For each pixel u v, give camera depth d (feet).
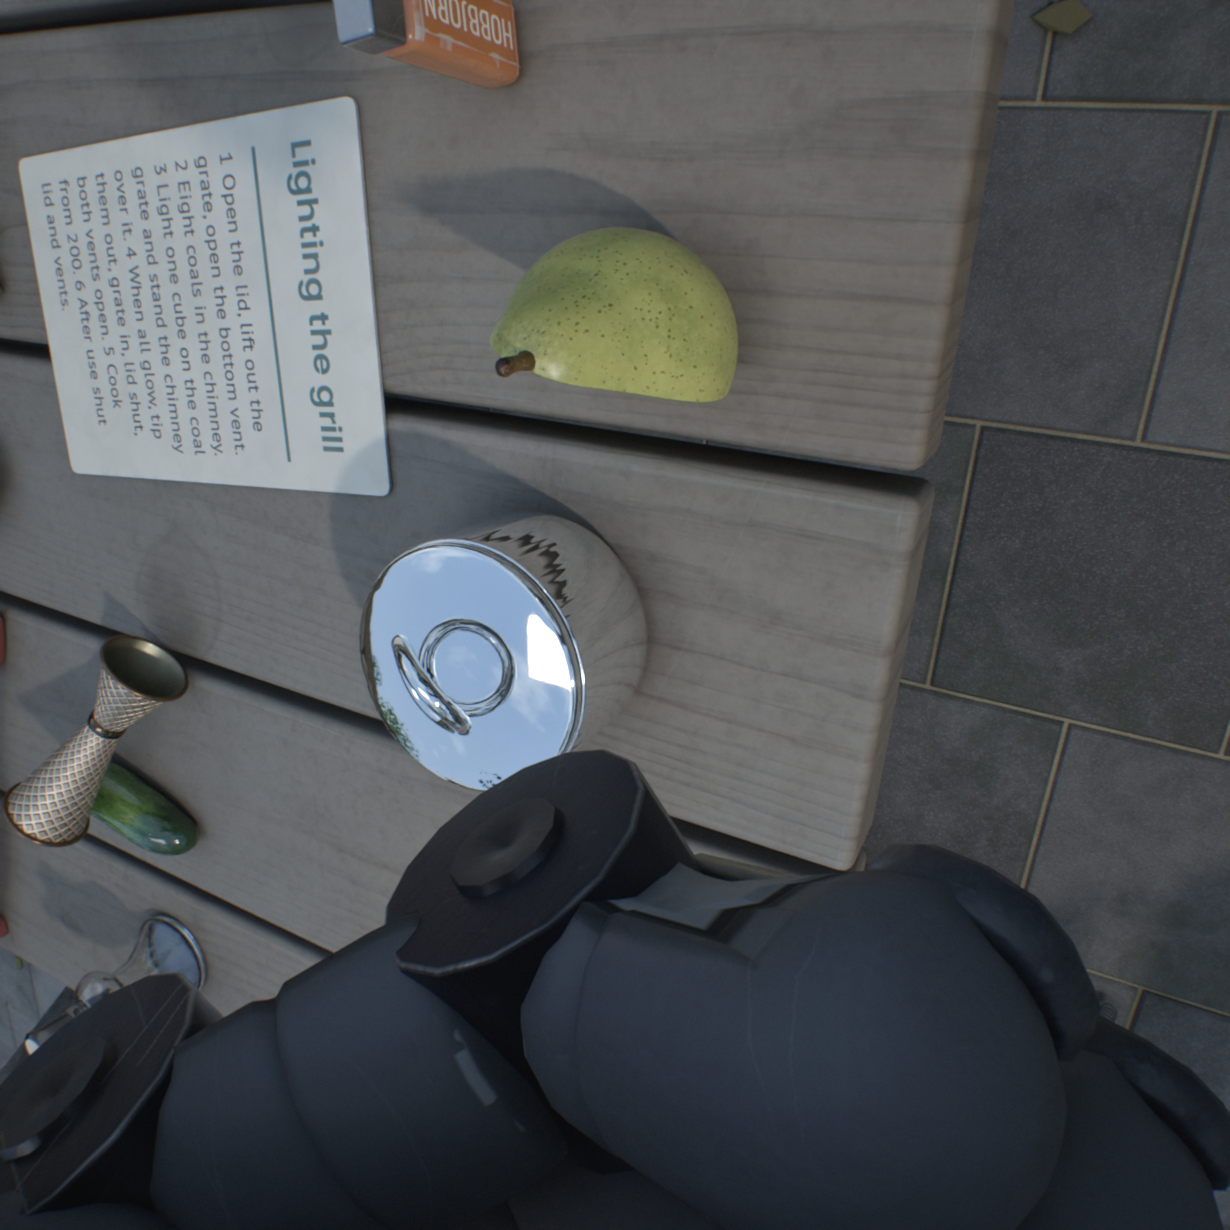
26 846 2.041
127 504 1.550
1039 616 3.258
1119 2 2.674
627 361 0.805
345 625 1.395
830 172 0.919
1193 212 2.752
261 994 1.773
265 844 1.632
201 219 1.296
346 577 1.367
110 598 1.643
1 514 1.730
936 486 3.301
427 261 1.157
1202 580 2.993
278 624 1.461
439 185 1.120
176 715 1.647
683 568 1.114
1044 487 3.137
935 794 3.616
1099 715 3.255
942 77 0.852
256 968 1.756
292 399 1.310
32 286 1.512
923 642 3.475
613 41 0.979
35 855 2.033
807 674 1.079
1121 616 3.136
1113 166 2.797
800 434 1.006
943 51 0.846
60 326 1.495
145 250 1.362
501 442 1.182
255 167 1.229
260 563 1.442
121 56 1.292
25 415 1.614
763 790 1.148
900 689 3.565
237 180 1.249
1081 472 3.073
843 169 0.913
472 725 0.982
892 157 0.890
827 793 1.109
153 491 1.511
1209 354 2.817
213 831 1.693
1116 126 2.765
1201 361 2.832
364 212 1.171
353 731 1.454
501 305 1.127
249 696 1.543
